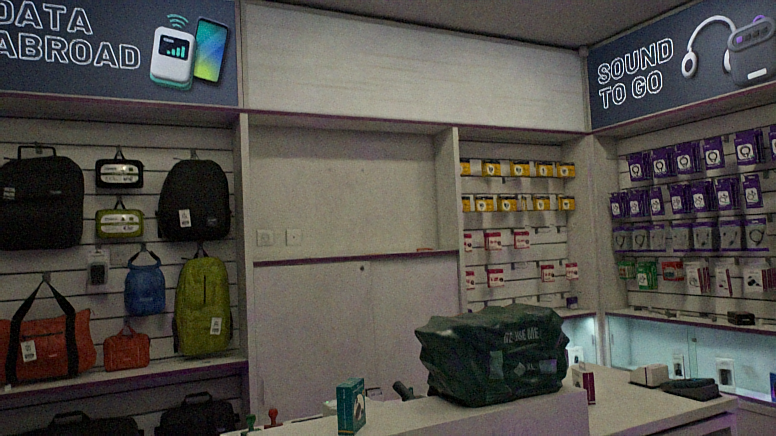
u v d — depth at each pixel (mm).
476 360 1434
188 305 2504
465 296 3084
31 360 2192
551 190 3723
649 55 3190
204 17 2537
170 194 2493
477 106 3220
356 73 2874
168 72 2449
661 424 1677
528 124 3389
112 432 2278
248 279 2542
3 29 2178
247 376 2551
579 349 3594
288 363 2610
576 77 3604
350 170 3054
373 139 3133
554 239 3706
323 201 2970
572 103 3572
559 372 1538
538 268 3626
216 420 2456
